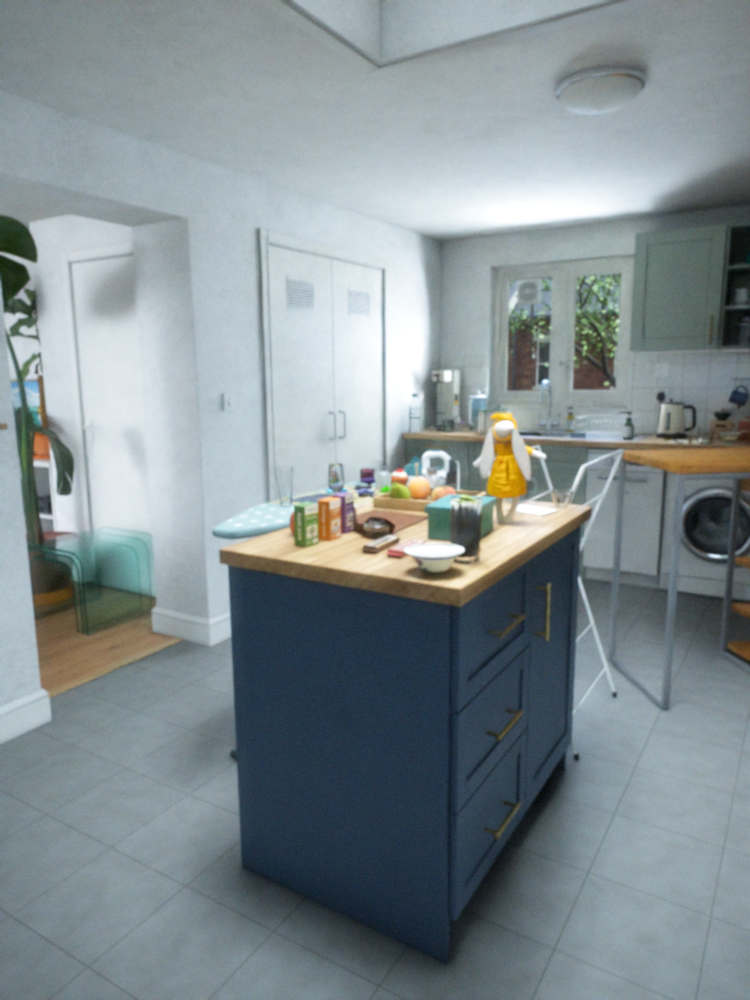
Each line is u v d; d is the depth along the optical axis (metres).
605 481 4.347
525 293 5.086
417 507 2.191
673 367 4.583
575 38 2.087
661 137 2.989
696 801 2.223
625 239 4.623
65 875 1.924
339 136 2.929
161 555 3.627
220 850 2.016
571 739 2.365
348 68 2.275
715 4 1.904
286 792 1.809
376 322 4.613
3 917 1.779
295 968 1.616
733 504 3.217
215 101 2.540
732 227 4.063
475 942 1.684
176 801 2.249
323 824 1.758
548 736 2.150
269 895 1.841
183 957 1.650
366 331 4.520
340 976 1.594
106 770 2.429
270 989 1.562
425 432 5.018
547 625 1.897
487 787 1.709
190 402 3.351
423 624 1.513
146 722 2.759
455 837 1.568
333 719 1.688
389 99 2.537
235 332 3.502
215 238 3.335
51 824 2.142
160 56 2.177
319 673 1.689
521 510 2.168
